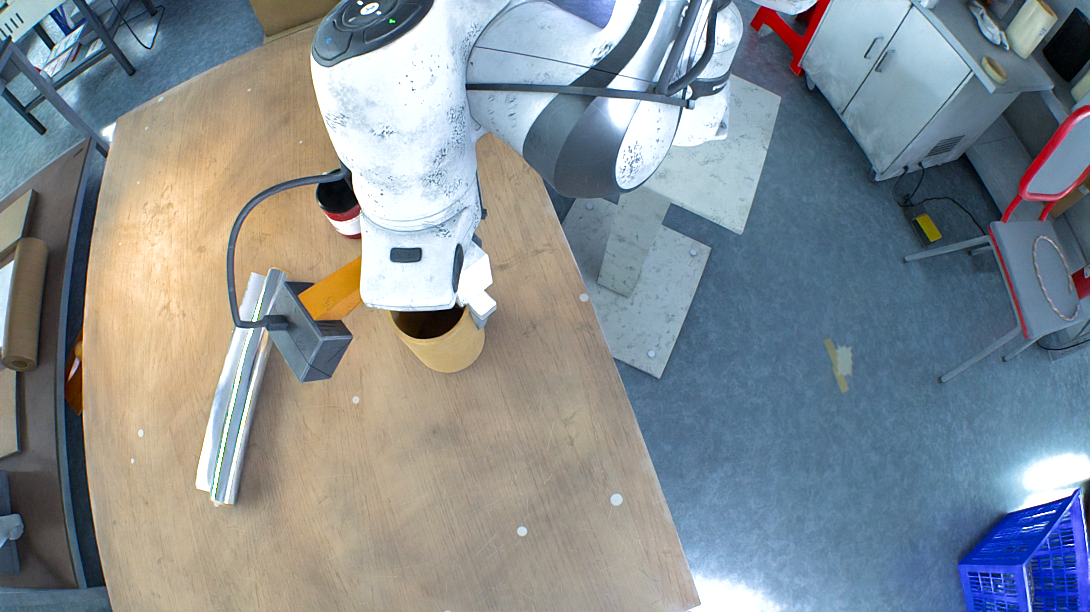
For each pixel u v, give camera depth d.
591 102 0.227
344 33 0.206
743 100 0.787
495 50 0.256
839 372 1.310
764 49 1.821
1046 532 0.766
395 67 0.211
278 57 0.769
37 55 2.234
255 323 0.313
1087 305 1.227
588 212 1.491
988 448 1.187
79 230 1.539
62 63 1.693
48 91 1.206
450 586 0.470
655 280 1.409
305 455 0.520
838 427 1.250
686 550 1.146
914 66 1.117
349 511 0.498
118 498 0.484
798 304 1.392
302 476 0.511
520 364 0.561
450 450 0.525
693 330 1.366
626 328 1.357
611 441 0.528
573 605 0.462
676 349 1.347
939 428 1.228
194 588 0.450
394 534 0.490
